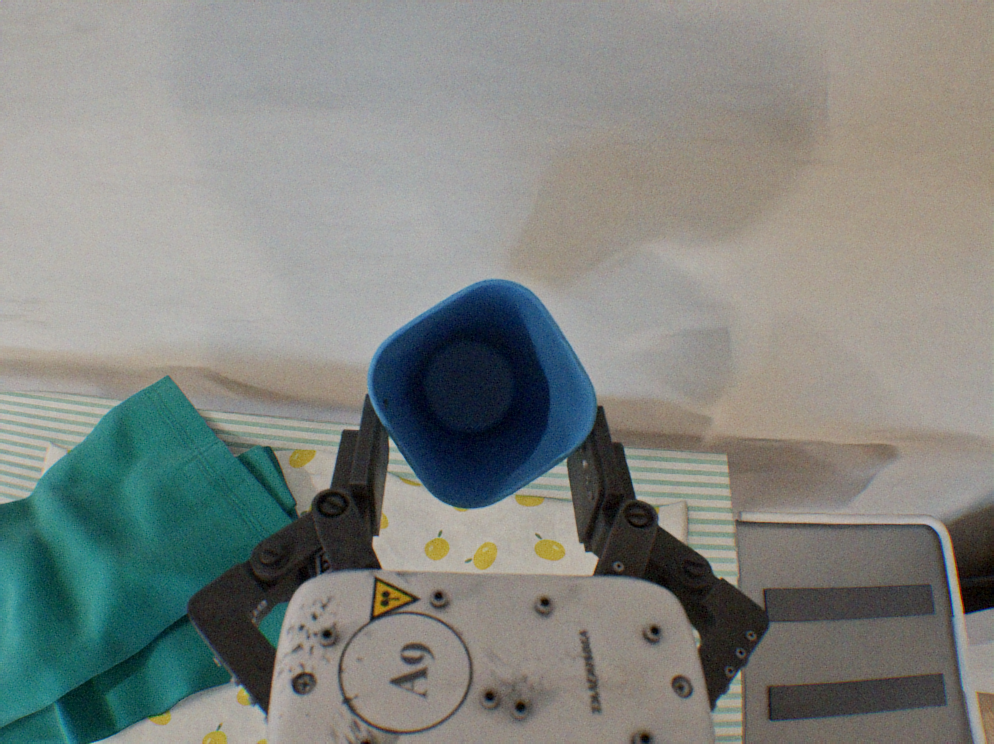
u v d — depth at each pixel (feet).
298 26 0.651
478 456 0.773
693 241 0.936
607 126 0.757
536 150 0.806
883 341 1.120
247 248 1.046
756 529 1.326
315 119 0.782
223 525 1.178
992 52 0.554
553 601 0.420
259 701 0.388
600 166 0.820
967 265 0.885
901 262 0.908
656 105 0.718
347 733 0.333
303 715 0.342
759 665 1.165
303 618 0.400
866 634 1.185
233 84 0.729
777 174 0.790
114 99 0.745
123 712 0.991
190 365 1.494
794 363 1.231
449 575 0.443
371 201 0.922
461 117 0.766
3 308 1.307
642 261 0.993
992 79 0.583
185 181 0.898
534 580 0.446
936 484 1.853
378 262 1.058
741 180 0.810
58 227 1.010
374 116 0.773
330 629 0.386
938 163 0.715
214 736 1.005
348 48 0.679
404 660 0.376
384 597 0.419
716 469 1.313
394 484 1.291
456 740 0.333
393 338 0.587
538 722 0.347
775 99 0.682
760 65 0.643
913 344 1.117
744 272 0.988
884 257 0.905
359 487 0.526
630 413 1.515
